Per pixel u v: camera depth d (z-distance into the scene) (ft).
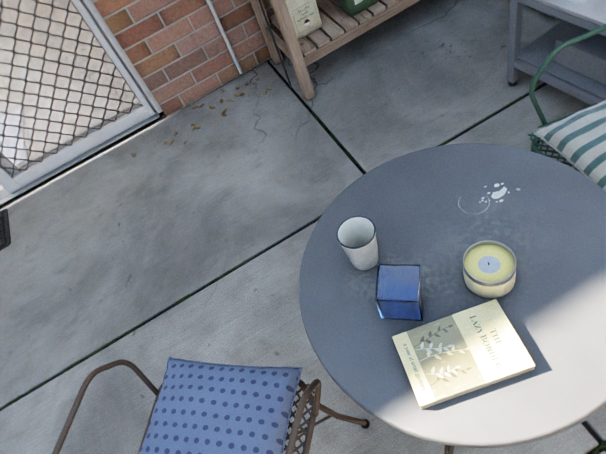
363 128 7.625
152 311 6.714
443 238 3.435
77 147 9.177
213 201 7.621
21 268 7.949
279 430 3.666
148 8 7.961
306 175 7.387
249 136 8.285
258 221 7.121
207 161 8.212
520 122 6.826
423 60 8.145
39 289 7.562
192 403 3.852
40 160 9.046
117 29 7.960
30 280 7.731
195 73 8.983
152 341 6.432
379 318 3.222
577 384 2.693
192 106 9.239
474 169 3.704
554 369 2.767
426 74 7.928
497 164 3.672
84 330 6.855
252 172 7.756
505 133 6.788
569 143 4.390
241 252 6.874
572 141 4.379
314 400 3.761
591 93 6.167
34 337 7.036
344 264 3.536
